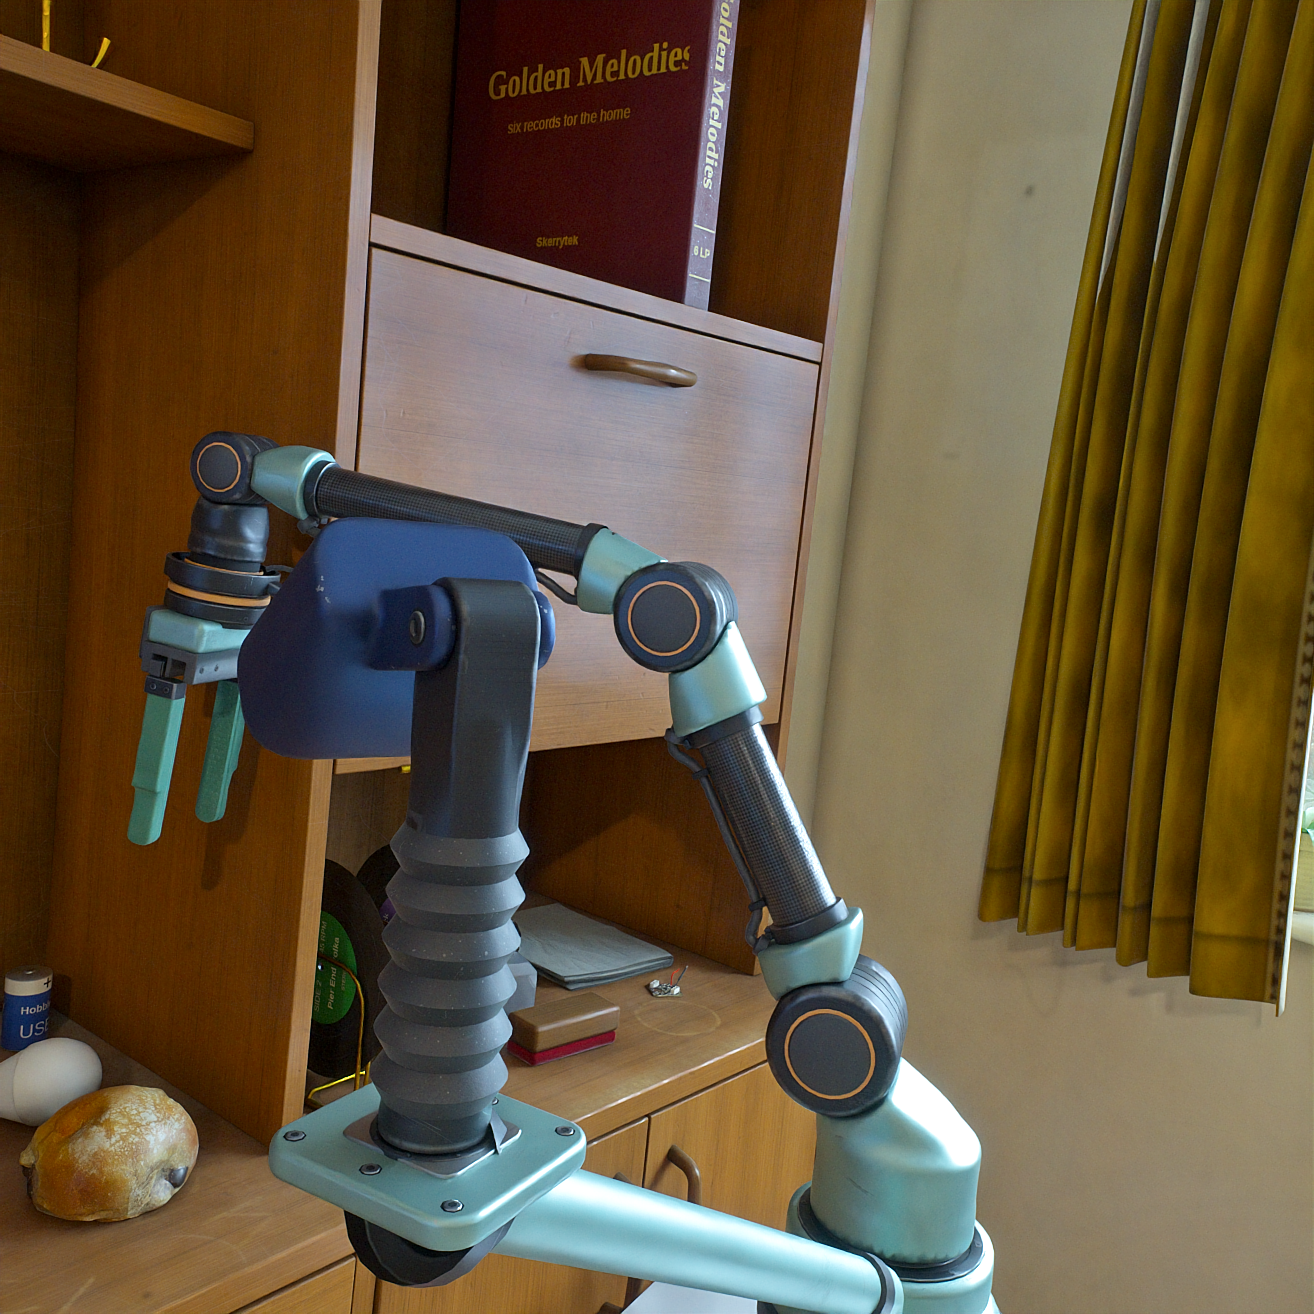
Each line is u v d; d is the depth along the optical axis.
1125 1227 1.852
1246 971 1.570
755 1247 0.498
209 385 0.993
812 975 0.738
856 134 1.309
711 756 0.761
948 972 2.010
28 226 1.076
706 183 1.175
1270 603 1.541
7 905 1.143
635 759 1.497
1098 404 1.645
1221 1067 1.764
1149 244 1.652
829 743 2.136
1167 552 1.596
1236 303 1.540
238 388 0.969
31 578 1.115
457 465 0.983
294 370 0.924
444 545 0.353
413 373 0.940
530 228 1.291
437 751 0.319
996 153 1.935
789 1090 0.744
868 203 2.014
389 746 0.380
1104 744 1.657
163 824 1.049
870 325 2.070
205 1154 0.949
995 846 1.752
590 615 1.119
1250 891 1.564
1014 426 1.922
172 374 1.024
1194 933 1.564
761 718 0.766
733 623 0.767
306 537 0.921
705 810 1.433
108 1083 1.041
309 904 0.939
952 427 1.985
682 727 0.757
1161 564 1.597
